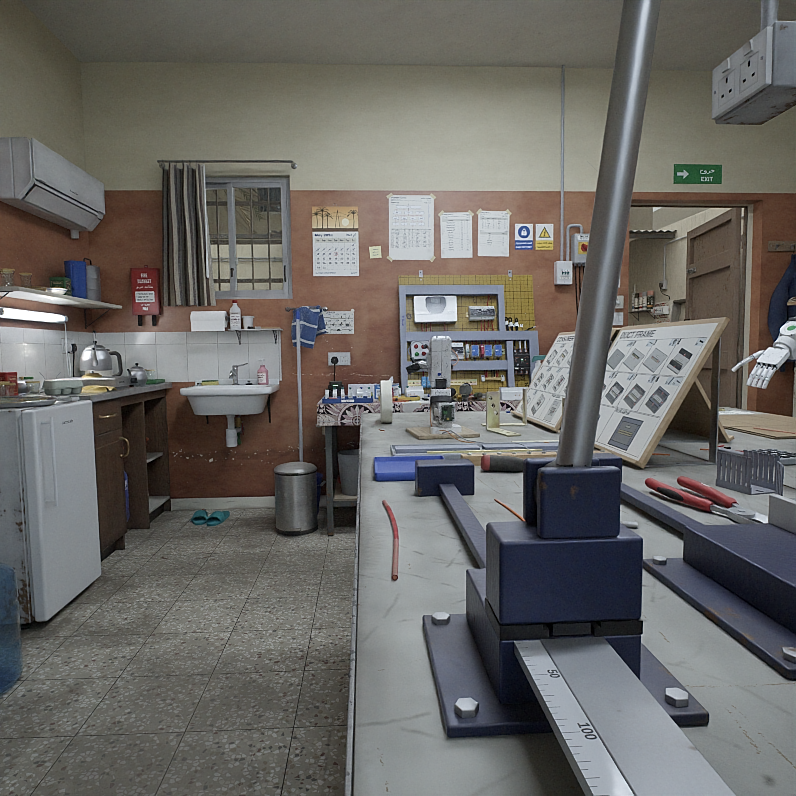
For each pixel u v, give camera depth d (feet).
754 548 1.758
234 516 12.520
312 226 12.753
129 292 12.659
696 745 1.107
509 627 1.188
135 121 12.391
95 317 12.660
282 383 12.993
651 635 1.539
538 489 1.188
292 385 13.009
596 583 1.191
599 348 1.191
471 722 1.147
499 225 12.983
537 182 12.959
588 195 13.043
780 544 1.790
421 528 2.500
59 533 7.670
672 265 19.697
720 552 1.788
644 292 21.105
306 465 11.338
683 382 3.663
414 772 1.048
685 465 3.747
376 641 1.528
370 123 12.663
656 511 2.505
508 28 11.202
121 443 10.267
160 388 12.059
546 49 12.006
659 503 2.600
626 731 0.898
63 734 5.351
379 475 3.400
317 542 10.751
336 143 12.656
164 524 11.981
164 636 7.220
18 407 7.364
